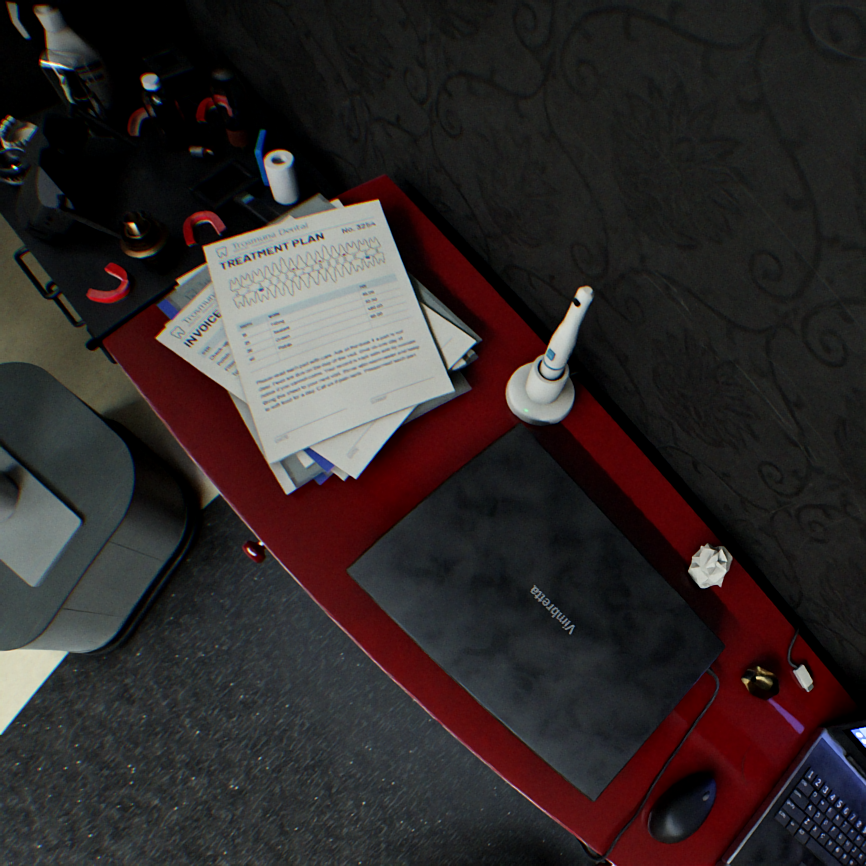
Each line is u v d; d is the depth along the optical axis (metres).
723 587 0.688
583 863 1.300
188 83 0.386
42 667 0.661
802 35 0.204
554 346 0.457
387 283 0.453
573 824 0.578
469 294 0.526
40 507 0.504
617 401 0.634
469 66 0.315
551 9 0.245
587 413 0.602
